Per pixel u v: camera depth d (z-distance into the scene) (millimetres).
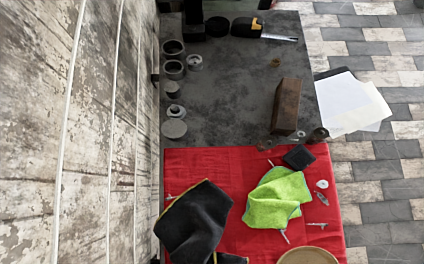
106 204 400
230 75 757
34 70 245
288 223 636
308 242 623
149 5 798
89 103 365
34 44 245
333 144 1593
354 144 1594
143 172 623
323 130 626
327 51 1789
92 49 381
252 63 769
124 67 529
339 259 608
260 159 683
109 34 452
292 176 655
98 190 376
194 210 618
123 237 461
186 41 784
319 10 1898
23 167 224
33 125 242
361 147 1588
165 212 632
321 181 637
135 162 564
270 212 613
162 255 615
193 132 705
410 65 1763
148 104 716
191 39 775
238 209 645
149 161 688
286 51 781
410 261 1396
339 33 1836
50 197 260
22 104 227
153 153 739
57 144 281
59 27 290
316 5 1913
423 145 1592
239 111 724
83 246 316
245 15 821
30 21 240
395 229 1444
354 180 1529
